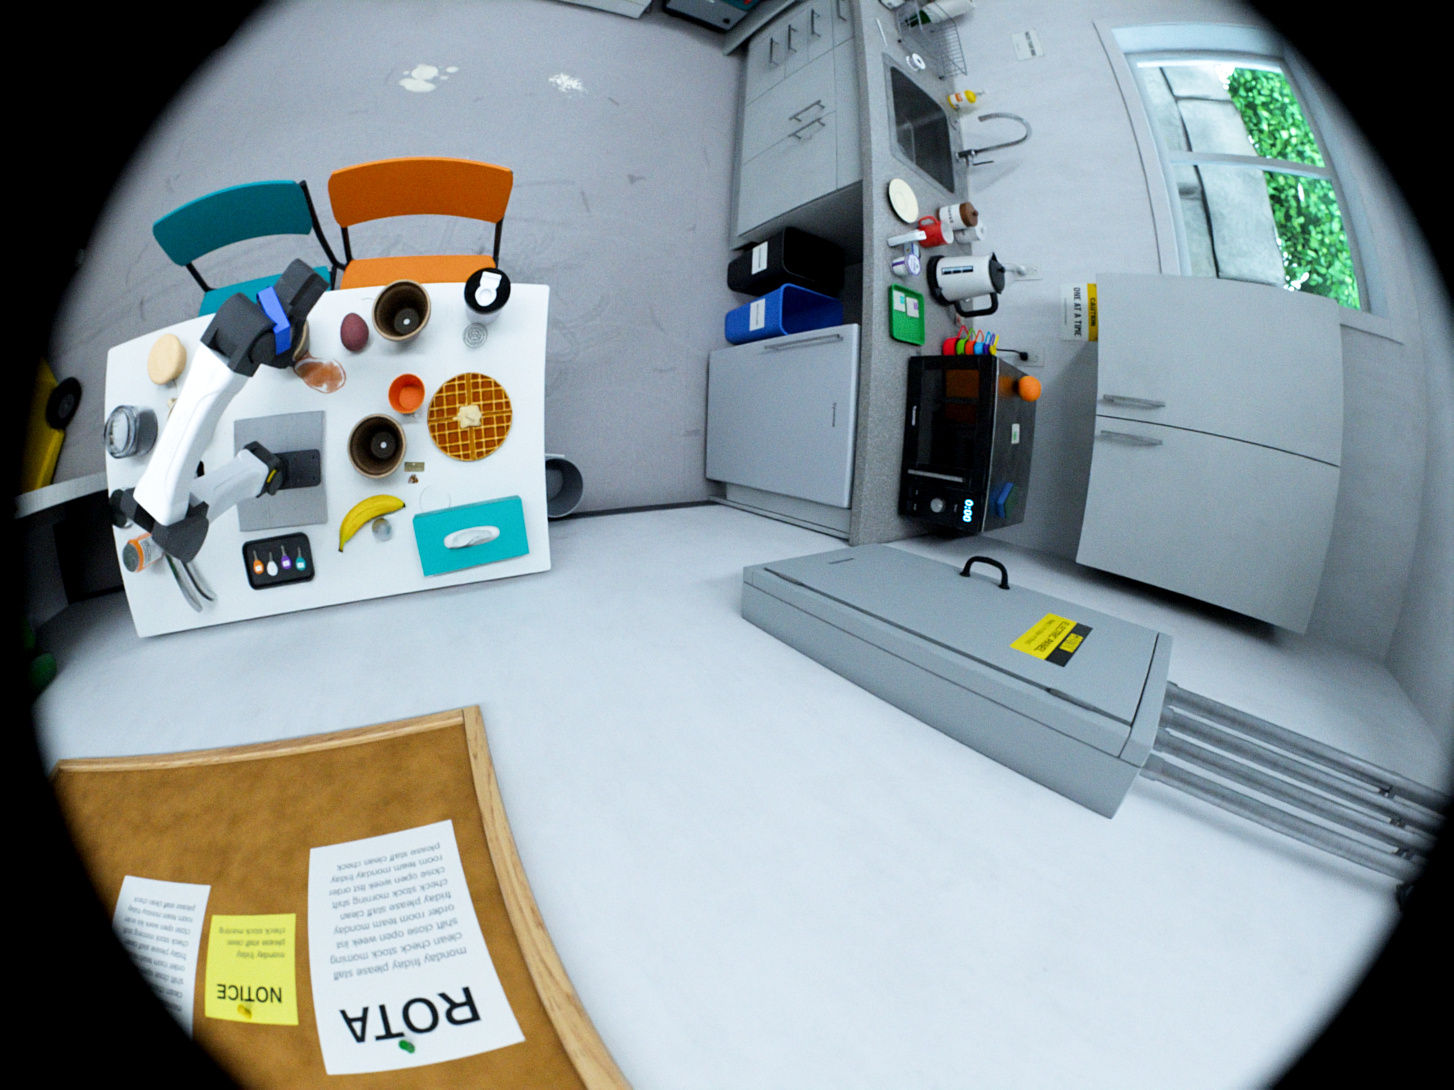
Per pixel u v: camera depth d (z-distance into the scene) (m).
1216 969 0.104
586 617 0.753
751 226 1.479
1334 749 0.194
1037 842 0.299
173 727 0.212
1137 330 0.753
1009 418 1.117
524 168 1.107
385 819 0.260
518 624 0.702
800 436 1.404
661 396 1.734
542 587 0.879
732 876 0.293
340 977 0.110
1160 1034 0.084
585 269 1.394
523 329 0.757
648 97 1.236
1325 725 0.282
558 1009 0.152
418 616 0.685
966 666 0.443
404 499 0.698
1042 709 0.369
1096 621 0.540
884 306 1.112
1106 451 0.898
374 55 0.485
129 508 0.129
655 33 1.088
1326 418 0.382
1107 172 0.815
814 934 0.241
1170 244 0.747
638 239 1.471
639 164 1.351
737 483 1.725
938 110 1.089
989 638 0.498
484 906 0.216
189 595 0.362
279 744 0.277
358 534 0.650
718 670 0.611
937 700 0.476
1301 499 0.476
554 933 0.220
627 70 1.126
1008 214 1.173
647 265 1.530
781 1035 0.164
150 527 0.171
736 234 1.660
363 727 0.353
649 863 0.299
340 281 0.867
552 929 0.223
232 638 0.456
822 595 0.644
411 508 0.711
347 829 0.232
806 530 1.497
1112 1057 0.088
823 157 1.125
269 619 0.559
